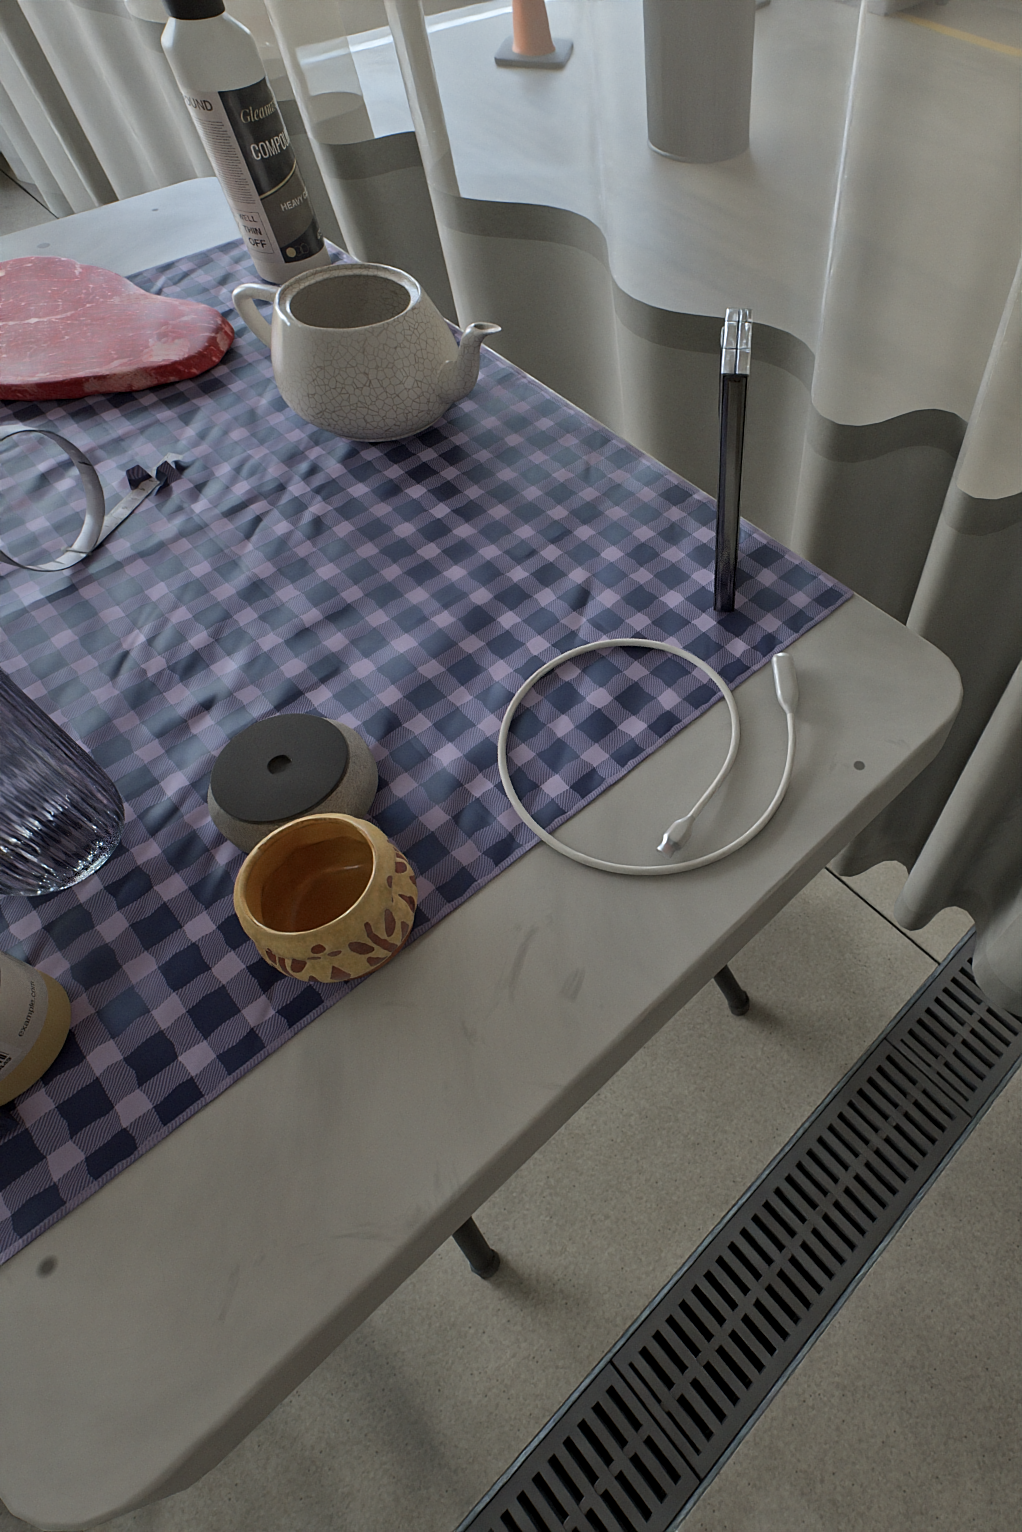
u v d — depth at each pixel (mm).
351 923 331
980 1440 860
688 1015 1102
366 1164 329
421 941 382
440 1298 918
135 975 369
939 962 1157
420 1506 821
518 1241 951
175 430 589
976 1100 1051
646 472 577
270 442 585
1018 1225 973
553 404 619
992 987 1025
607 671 475
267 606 496
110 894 390
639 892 399
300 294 564
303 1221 317
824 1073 1065
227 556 519
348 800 398
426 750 441
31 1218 315
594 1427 860
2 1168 324
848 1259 950
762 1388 881
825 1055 1077
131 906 387
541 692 465
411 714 454
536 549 530
